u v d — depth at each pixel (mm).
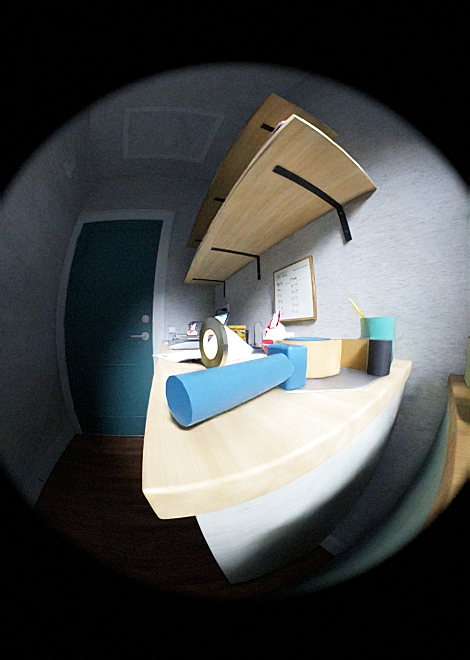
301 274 541
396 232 228
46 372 700
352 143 204
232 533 67
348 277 388
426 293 192
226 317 941
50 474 307
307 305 525
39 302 628
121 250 1152
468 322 95
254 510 75
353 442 123
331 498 127
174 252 1341
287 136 159
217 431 99
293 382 169
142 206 1174
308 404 134
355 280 368
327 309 466
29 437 300
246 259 855
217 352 256
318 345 201
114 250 1124
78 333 1012
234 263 912
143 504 490
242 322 1003
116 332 1169
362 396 130
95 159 600
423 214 141
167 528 368
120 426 1128
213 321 265
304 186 306
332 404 127
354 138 184
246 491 60
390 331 228
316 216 436
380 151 143
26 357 478
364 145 174
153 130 560
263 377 125
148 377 1265
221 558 62
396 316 269
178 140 767
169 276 1333
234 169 507
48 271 682
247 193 363
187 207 1363
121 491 527
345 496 156
